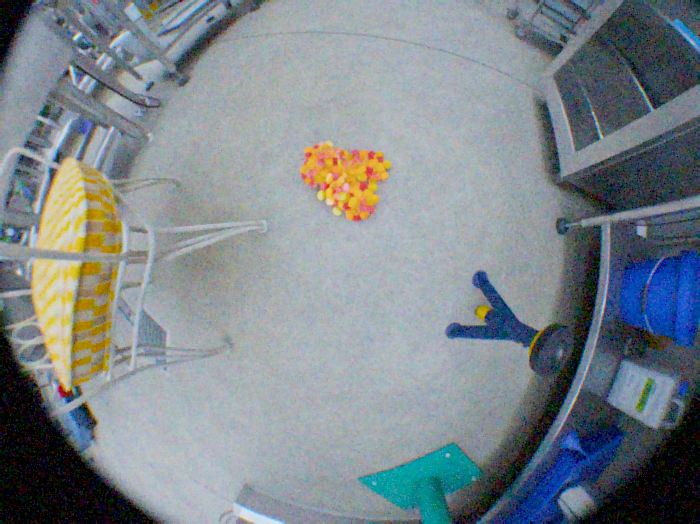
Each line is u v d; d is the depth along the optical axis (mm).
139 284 397
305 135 619
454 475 253
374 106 648
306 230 541
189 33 967
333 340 460
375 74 693
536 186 576
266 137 621
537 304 467
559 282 481
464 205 559
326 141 612
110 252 128
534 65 779
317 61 721
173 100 714
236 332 452
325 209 557
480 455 288
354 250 528
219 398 366
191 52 848
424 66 713
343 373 430
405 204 560
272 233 538
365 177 543
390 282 505
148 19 1657
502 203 560
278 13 897
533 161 602
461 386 406
